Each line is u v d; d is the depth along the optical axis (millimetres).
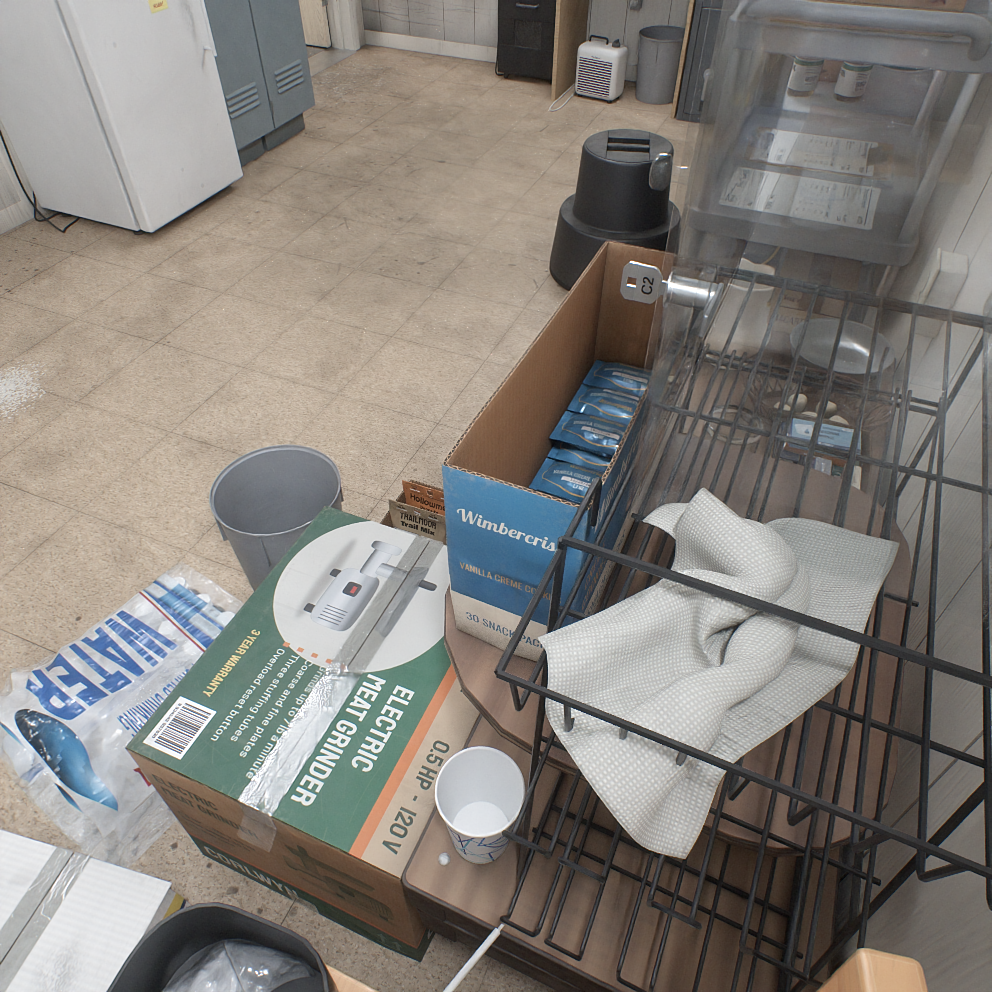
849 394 831
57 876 919
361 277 2476
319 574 1134
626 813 385
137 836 1222
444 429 1934
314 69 3953
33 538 1670
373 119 3475
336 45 4212
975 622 673
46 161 2567
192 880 1175
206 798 944
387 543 1177
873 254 1523
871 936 697
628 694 435
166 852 1204
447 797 787
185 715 971
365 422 1953
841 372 1321
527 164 3124
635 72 3821
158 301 2364
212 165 2758
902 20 1231
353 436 1914
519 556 607
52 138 2486
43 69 2314
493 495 571
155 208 2575
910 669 810
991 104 1369
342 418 1965
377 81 3844
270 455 1489
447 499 597
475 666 706
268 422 1952
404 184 2984
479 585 659
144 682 1164
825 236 1536
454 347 2194
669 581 448
